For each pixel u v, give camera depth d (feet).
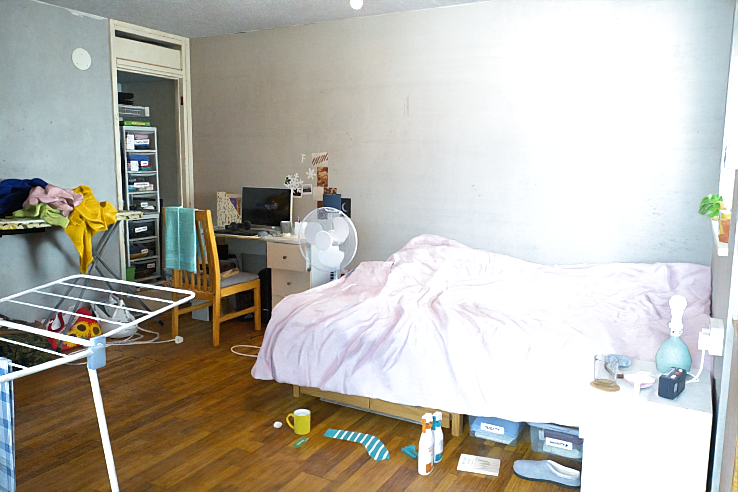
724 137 10.120
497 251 13.195
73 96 13.972
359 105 14.469
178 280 14.172
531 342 8.433
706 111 10.962
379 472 8.124
